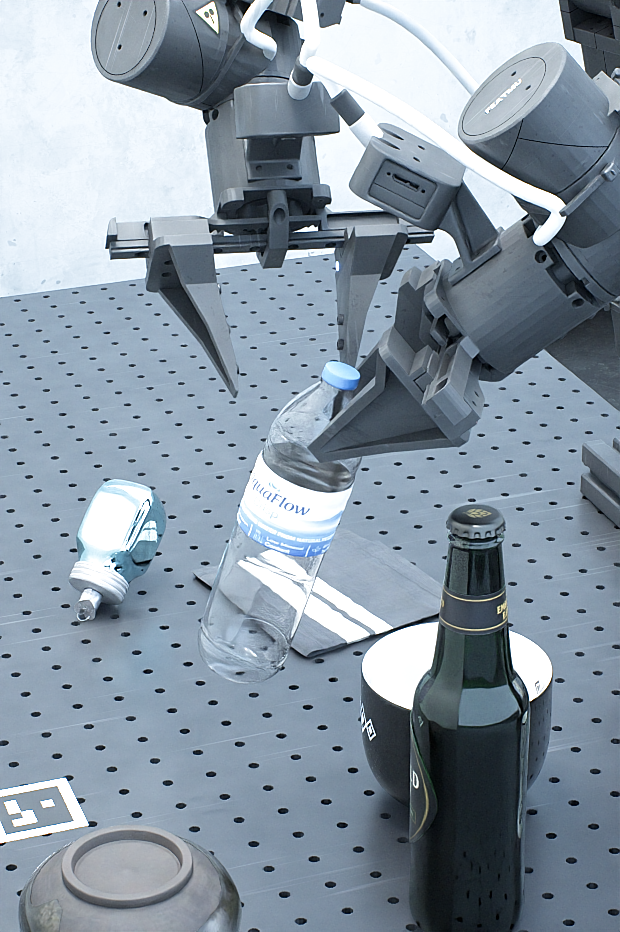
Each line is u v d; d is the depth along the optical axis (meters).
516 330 1.115
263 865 1.279
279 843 1.298
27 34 3.380
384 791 1.344
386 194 1.104
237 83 1.228
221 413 1.828
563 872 1.271
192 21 1.194
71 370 1.908
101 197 3.520
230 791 1.345
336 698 1.438
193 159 3.549
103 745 1.391
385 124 1.130
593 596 1.554
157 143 3.518
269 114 1.148
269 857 1.286
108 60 1.213
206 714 1.422
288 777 1.358
